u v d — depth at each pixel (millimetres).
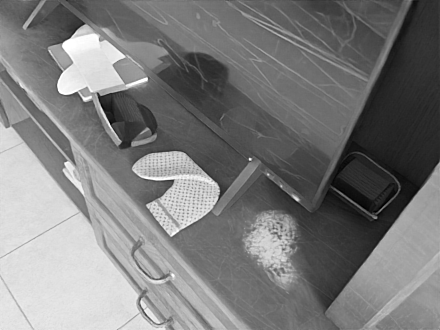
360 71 453
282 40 515
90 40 938
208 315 717
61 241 1244
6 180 1369
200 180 725
